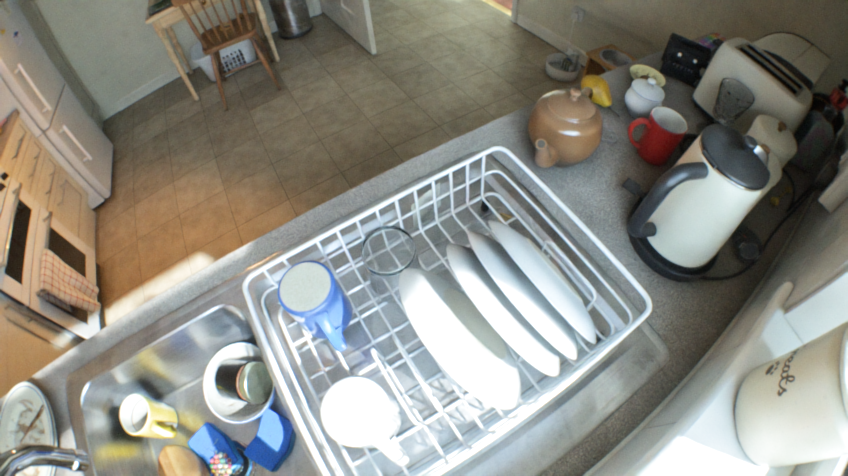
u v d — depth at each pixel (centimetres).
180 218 183.2
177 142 218.7
